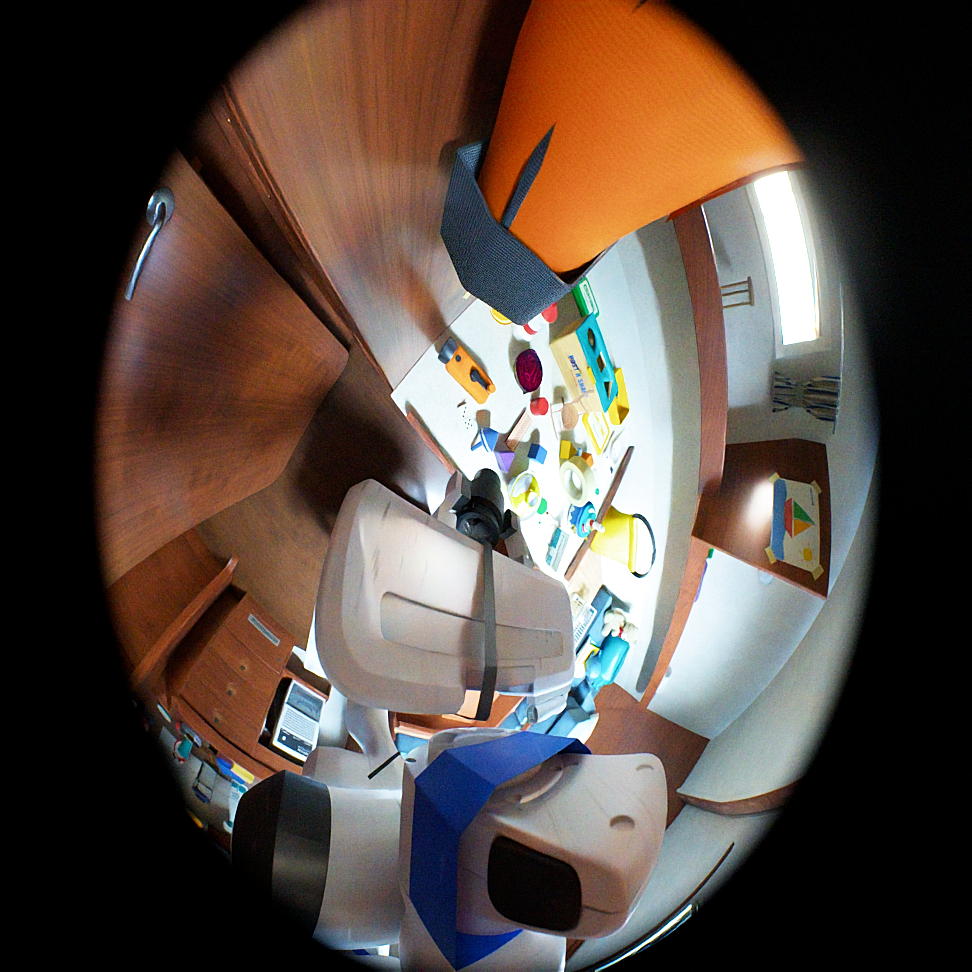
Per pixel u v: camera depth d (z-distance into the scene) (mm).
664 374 495
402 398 374
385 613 65
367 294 97
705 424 333
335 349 667
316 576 911
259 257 169
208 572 467
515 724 914
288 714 507
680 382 456
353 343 863
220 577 509
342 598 51
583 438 594
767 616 261
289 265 289
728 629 438
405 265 109
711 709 498
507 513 175
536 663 100
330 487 910
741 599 379
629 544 629
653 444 633
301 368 522
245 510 671
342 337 766
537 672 97
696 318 263
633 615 1008
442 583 87
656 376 523
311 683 815
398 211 66
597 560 1049
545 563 600
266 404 426
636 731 964
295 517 830
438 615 80
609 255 459
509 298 82
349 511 68
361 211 50
